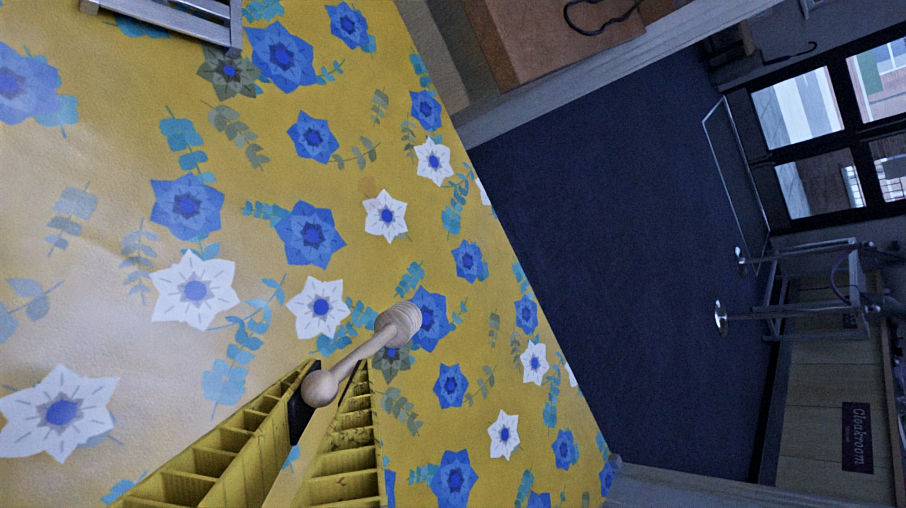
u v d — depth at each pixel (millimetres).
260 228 466
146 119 412
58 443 334
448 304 626
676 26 1030
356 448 120
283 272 474
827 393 3828
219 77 465
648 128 3416
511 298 721
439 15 718
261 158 480
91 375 354
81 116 379
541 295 2107
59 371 342
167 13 421
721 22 986
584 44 824
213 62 463
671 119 3815
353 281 530
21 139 351
